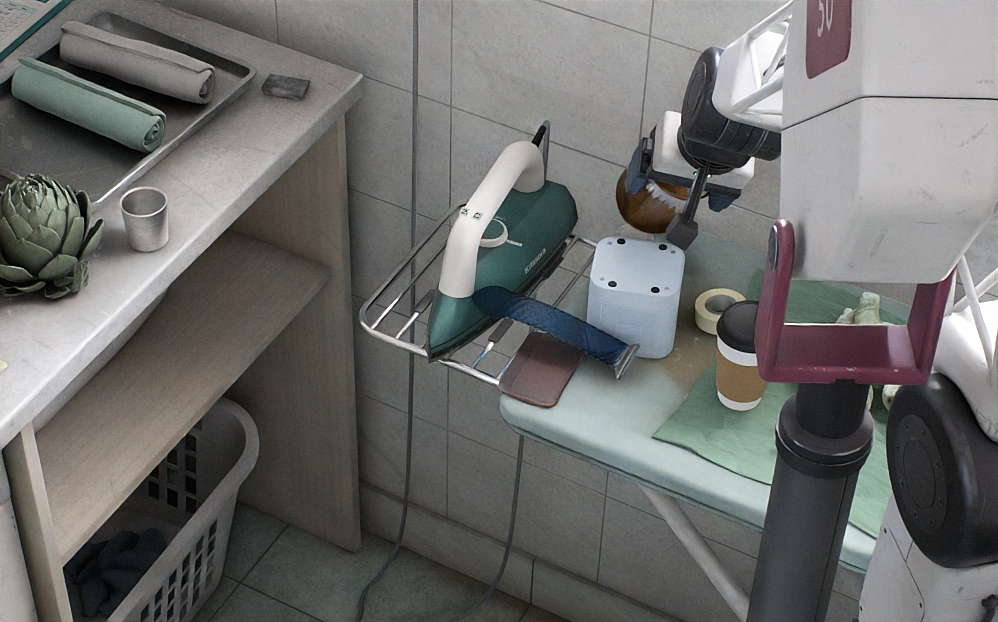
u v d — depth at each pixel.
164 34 2.257
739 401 1.878
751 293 2.027
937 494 1.273
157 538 2.828
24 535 2.031
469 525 2.764
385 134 2.351
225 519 2.689
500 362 2.506
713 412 1.895
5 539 1.993
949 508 1.261
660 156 1.819
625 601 2.675
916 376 1.089
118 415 2.265
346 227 2.424
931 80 0.892
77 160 2.106
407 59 2.253
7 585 2.029
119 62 2.183
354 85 2.235
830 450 1.123
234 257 2.483
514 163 2.001
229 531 2.744
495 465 2.646
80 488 2.177
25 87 2.146
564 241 2.107
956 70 0.892
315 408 2.679
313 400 2.669
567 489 2.598
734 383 1.860
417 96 2.214
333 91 2.219
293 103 2.200
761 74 1.640
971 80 0.892
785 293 1.049
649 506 2.533
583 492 2.585
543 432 1.889
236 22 2.362
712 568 2.025
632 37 2.064
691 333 1.982
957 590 1.318
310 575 2.825
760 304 1.095
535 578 2.747
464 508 2.744
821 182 0.993
